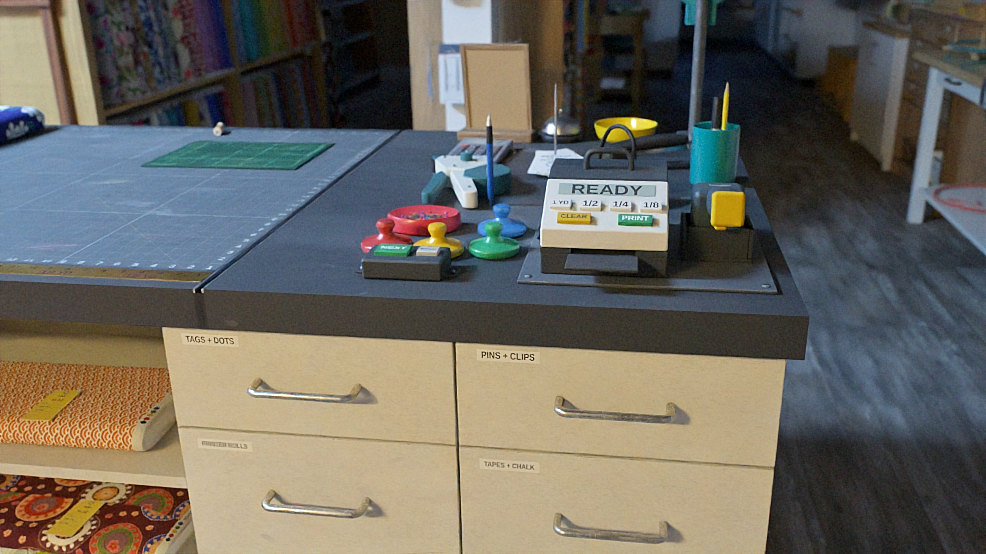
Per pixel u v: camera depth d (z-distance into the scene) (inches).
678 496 42.74
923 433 97.96
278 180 60.90
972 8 164.80
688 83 336.74
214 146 71.08
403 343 42.14
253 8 187.14
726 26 454.99
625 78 292.54
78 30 128.36
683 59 403.70
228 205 55.23
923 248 155.65
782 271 42.81
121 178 62.13
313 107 223.85
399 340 42.12
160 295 42.28
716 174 56.69
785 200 185.33
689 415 41.14
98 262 45.60
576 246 41.72
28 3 125.80
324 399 42.16
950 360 114.62
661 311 38.63
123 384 54.46
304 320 41.54
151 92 148.77
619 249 41.48
